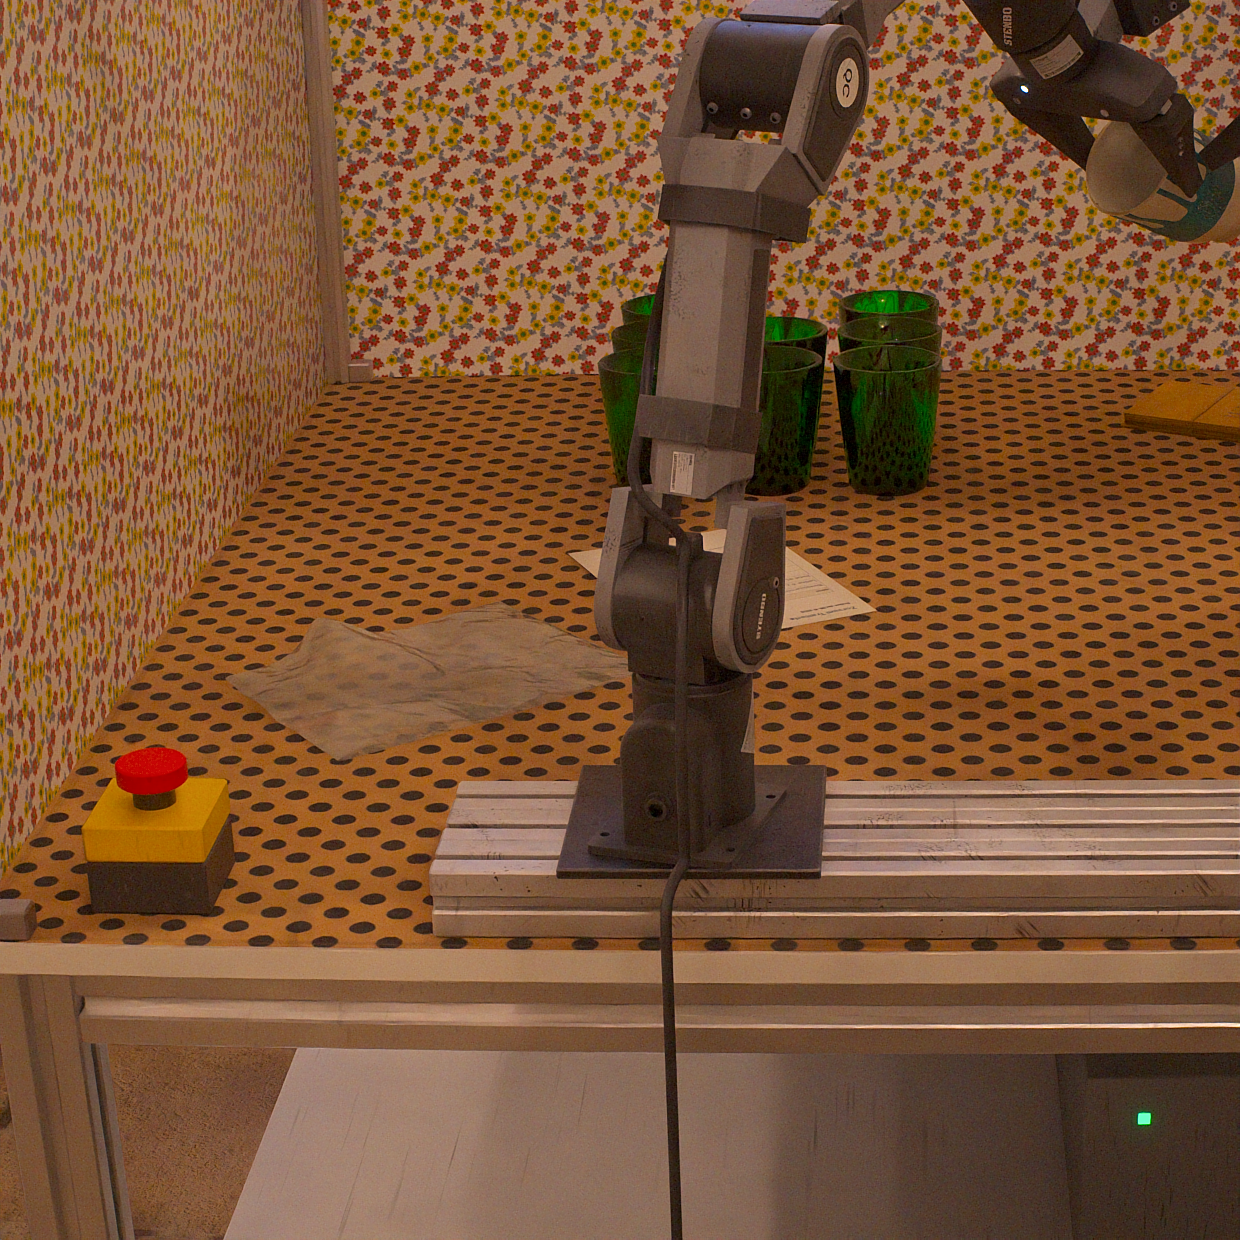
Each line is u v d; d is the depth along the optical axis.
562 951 1.495
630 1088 2.275
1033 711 1.774
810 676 1.844
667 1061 1.457
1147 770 1.682
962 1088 2.253
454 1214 2.106
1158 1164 1.949
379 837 1.635
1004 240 2.469
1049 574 2.009
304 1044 1.541
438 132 2.476
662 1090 2.270
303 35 2.434
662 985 1.442
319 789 1.702
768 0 1.494
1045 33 1.713
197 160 2.061
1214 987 1.482
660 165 2.471
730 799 1.505
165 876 1.539
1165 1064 1.938
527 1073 2.304
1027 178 2.447
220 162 2.133
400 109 2.471
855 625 1.928
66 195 1.727
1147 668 1.835
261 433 2.282
